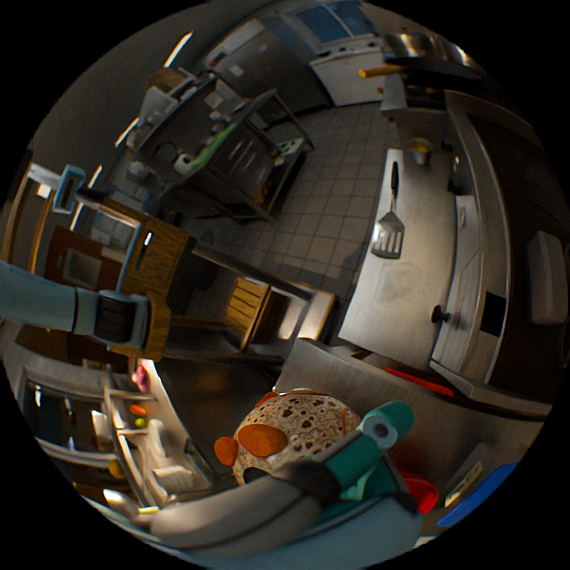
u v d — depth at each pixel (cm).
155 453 45.5
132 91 66.1
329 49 90.4
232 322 111.3
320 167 152.6
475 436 6.7
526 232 7.3
